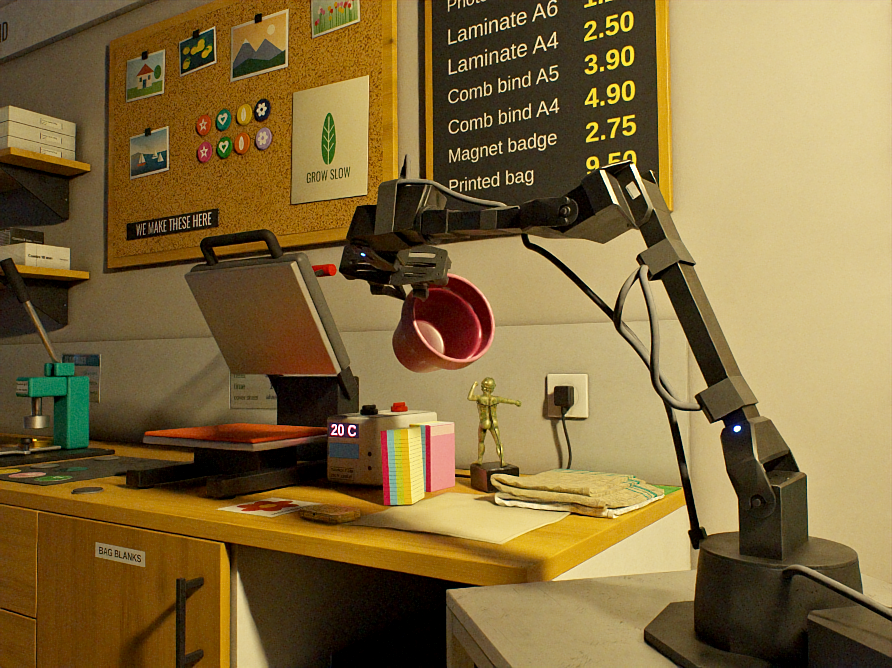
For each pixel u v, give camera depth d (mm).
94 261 2412
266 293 1477
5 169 2328
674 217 1428
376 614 1386
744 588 608
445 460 1393
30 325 2600
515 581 857
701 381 1392
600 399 1478
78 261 2459
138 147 2269
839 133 1282
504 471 1347
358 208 947
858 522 1250
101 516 1274
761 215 1345
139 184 2265
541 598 786
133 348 2267
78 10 2449
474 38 1650
